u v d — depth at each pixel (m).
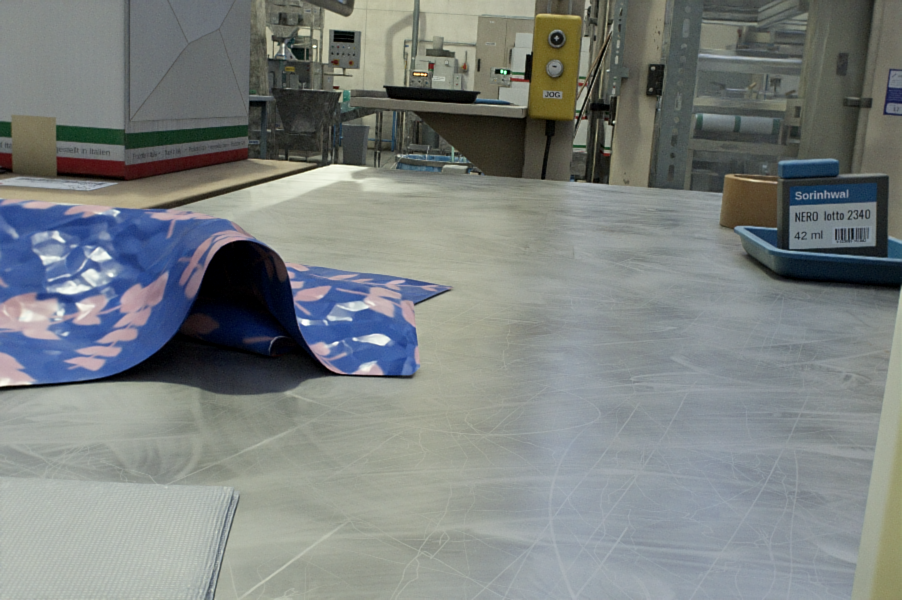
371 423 0.319
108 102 0.975
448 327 0.458
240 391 0.343
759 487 0.285
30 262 0.412
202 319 0.394
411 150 14.229
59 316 0.391
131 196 0.872
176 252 0.394
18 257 0.414
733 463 0.304
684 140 1.373
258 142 10.002
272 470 0.275
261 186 1.026
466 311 0.494
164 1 1.037
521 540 0.241
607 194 1.194
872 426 0.350
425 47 15.971
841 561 0.241
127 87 0.975
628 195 1.200
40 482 0.247
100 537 0.220
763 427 0.341
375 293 0.425
